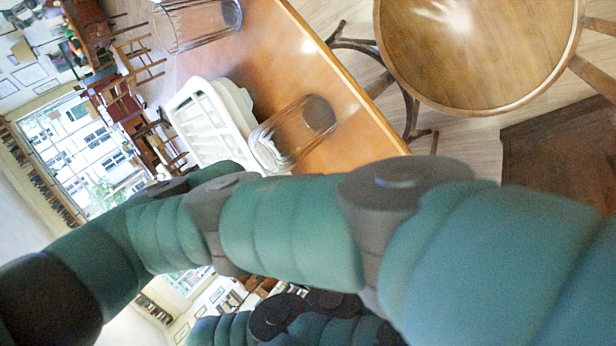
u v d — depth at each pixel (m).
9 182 2.934
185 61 0.442
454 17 0.376
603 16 0.459
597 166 0.419
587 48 0.531
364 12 0.889
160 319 4.909
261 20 0.266
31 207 3.255
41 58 2.767
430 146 1.106
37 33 2.295
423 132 1.000
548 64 0.329
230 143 0.435
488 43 0.370
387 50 0.490
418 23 0.420
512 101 0.403
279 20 0.252
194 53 0.401
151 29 2.054
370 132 0.281
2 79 2.320
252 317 0.051
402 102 1.052
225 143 0.383
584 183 0.418
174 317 5.325
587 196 0.390
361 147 0.305
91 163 4.470
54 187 3.717
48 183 3.579
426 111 1.011
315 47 0.250
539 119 0.719
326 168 0.376
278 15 0.249
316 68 0.267
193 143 0.511
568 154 0.515
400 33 0.452
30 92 3.176
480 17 0.352
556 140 0.588
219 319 0.052
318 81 0.278
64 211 3.732
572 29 0.276
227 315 0.053
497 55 0.374
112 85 1.802
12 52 1.970
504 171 0.671
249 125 0.343
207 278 6.273
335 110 0.291
